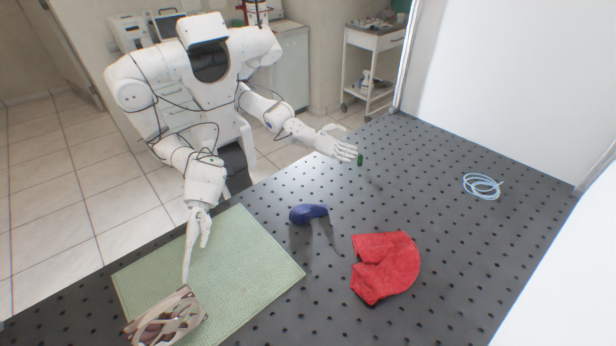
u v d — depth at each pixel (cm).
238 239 88.3
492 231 88.7
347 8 249.5
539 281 62.8
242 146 114.2
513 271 78.6
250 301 73.7
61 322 71.1
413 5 114.1
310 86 288.0
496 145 117.2
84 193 221.9
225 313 71.6
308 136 101.4
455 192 101.6
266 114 99.3
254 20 185.2
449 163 113.7
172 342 66.2
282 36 235.3
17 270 173.0
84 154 260.2
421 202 98.4
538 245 84.6
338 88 295.3
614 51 80.5
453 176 107.9
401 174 109.4
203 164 75.3
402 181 106.5
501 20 97.0
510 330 55.2
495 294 73.9
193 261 82.9
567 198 98.3
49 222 200.8
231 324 69.6
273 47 96.6
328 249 85.2
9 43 308.2
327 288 76.2
